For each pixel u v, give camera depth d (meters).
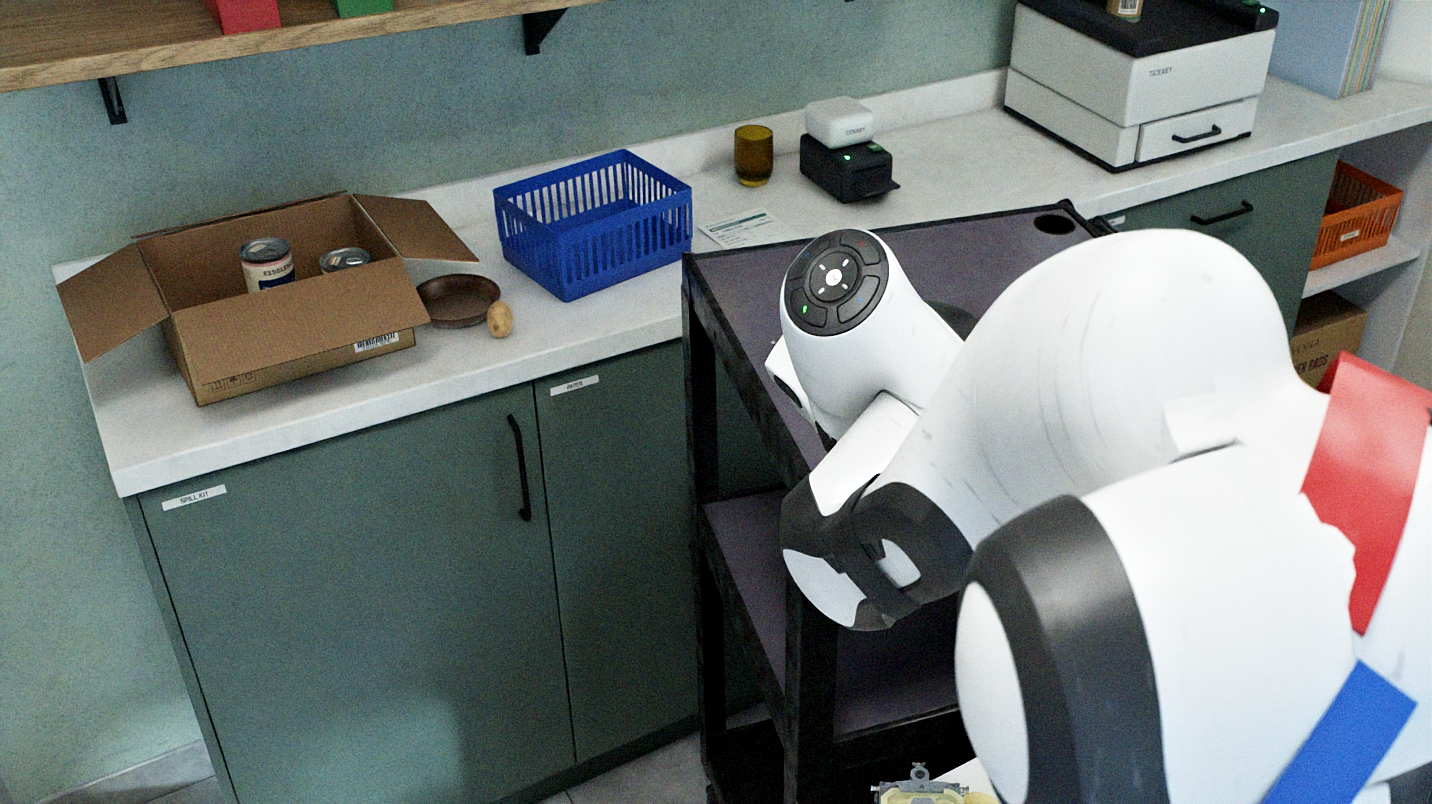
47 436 2.070
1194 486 0.397
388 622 2.056
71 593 2.218
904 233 1.938
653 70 2.341
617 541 2.238
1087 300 0.450
